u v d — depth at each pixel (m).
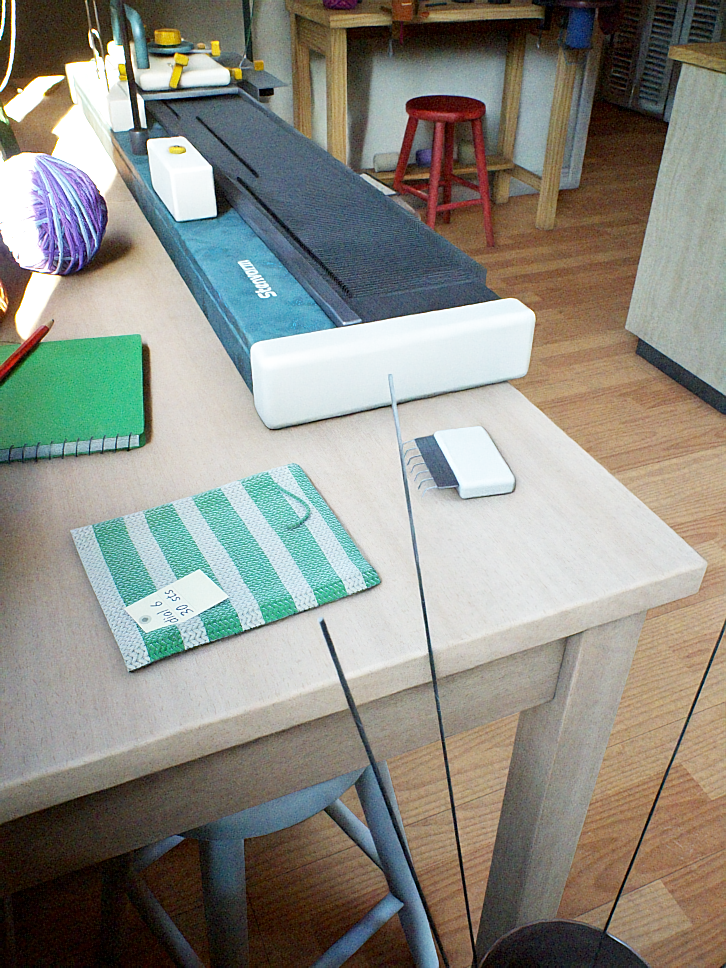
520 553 0.475
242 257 0.693
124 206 0.947
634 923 1.035
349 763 0.478
